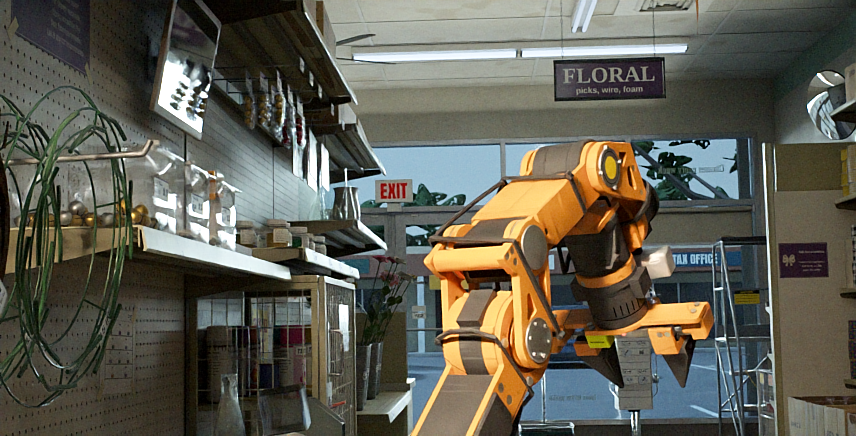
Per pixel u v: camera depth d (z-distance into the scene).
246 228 2.939
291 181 4.446
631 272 1.062
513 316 0.909
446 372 0.913
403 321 5.253
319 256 3.030
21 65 1.819
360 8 7.246
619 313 1.069
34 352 1.845
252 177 3.674
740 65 9.080
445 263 0.913
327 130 4.056
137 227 1.591
